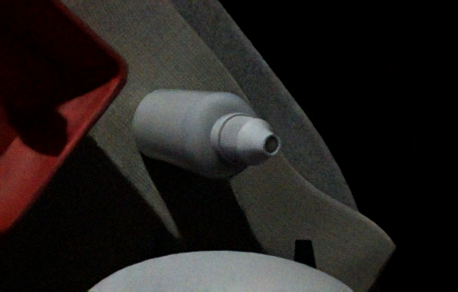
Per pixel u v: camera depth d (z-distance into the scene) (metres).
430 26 1.557
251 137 0.224
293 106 0.341
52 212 0.275
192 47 0.301
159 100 0.272
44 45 0.250
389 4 1.473
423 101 1.292
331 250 0.365
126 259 0.298
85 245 0.286
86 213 0.284
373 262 0.384
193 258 0.127
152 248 0.155
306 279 0.123
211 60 0.308
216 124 0.241
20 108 0.250
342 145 1.327
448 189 1.777
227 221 0.325
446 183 1.768
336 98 1.243
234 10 1.325
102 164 0.285
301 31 1.218
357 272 0.379
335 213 0.364
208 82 0.308
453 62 1.467
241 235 0.331
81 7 0.270
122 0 0.280
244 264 0.124
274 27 1.384
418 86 1.315
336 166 0.364
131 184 0.294
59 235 0.279
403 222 1.689
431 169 1.716
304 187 0.349
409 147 1.351
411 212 1.702
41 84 0.254
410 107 1.280
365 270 0.382
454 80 1.518
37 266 0.275
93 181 0.283
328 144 1.374
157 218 0.303
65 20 0.236
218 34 0.310
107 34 0.279
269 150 0.223
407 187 1.679
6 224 0.232
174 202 0.308
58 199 0.275
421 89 1.301
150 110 0.273
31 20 0.242
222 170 0.247
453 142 1.762
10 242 0.266
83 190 0.281
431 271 1.786
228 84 0.315
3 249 0.265
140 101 0.291
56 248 0.279
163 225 0.306
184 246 0.313
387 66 1.296
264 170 0.333
